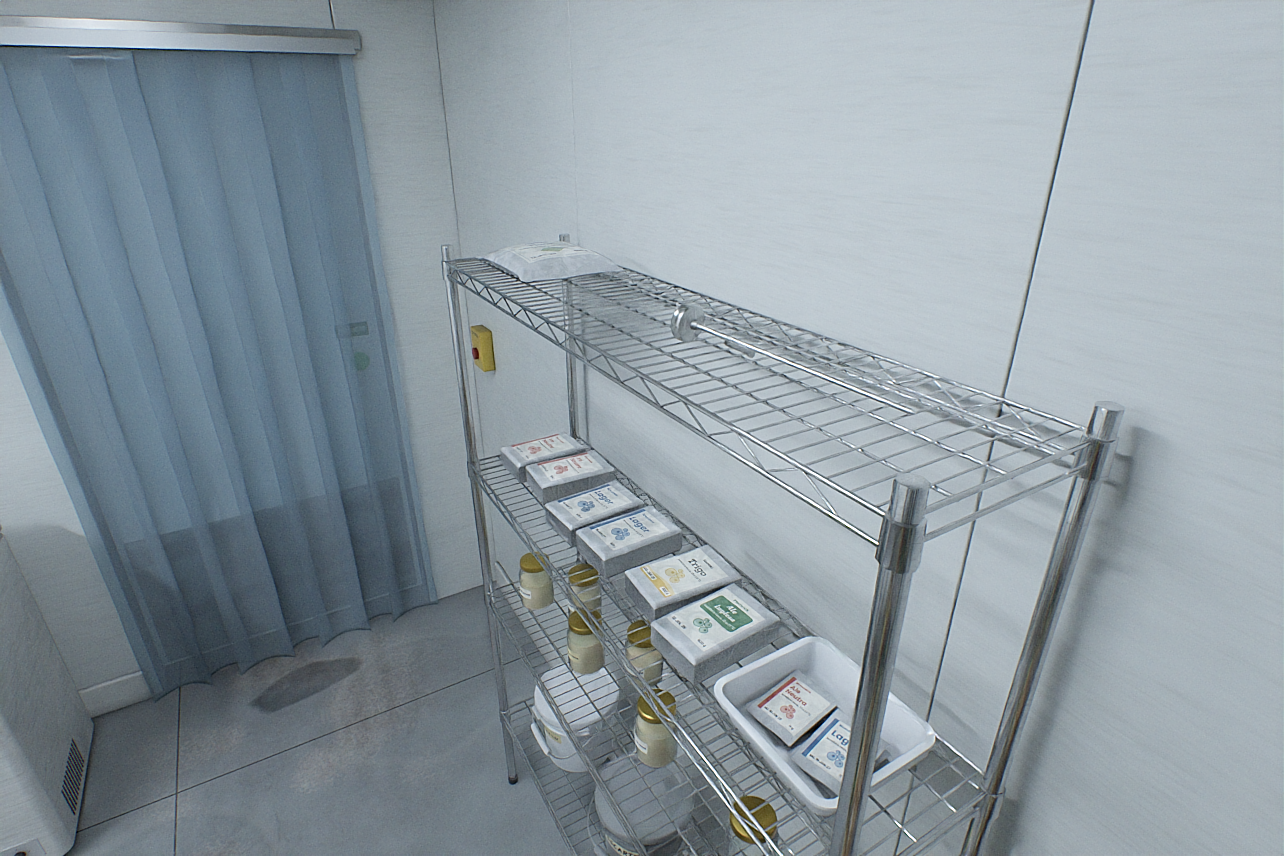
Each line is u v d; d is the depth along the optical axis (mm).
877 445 912
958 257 749
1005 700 823
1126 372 627
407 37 2064
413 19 2055
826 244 912
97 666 2247
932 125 741
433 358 2466
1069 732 757
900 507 483
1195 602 618
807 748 846
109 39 1691
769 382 1079
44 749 1802
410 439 2531
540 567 1644
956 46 698
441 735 2215
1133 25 563
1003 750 776
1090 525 687
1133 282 606
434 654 2552
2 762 1644
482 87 1867
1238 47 509
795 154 924
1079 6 594
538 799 2004
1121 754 710
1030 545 750
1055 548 670
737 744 1357
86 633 2194
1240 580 584
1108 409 599
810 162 904
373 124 2101
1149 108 567
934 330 796
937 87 726
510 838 1894
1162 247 581
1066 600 727
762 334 914
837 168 867
